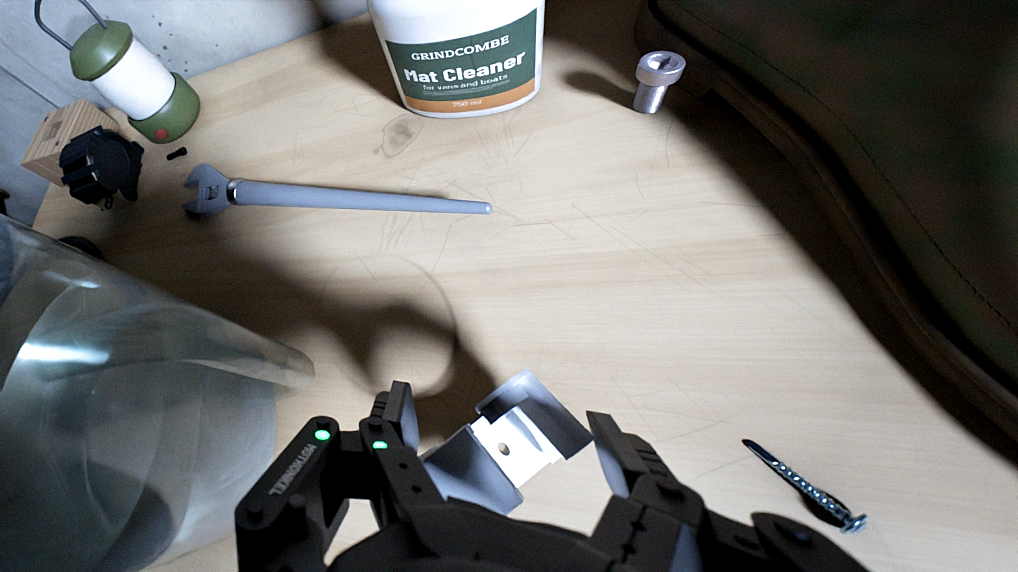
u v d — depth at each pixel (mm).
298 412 242
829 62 165
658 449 166
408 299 248
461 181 274
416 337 234
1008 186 126
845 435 147
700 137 220
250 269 319
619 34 277
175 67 545
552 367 197
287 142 381
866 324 158
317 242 303
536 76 266
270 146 390
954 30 129
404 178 297
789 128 185
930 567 126
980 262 132
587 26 293
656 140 230
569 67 282
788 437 152
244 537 98
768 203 192
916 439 139
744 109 203
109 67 391
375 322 250
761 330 171
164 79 444
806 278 173
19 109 663
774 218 188
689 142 222
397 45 263
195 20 475
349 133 349
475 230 251
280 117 407
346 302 266
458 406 206
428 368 222
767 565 85
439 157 292
